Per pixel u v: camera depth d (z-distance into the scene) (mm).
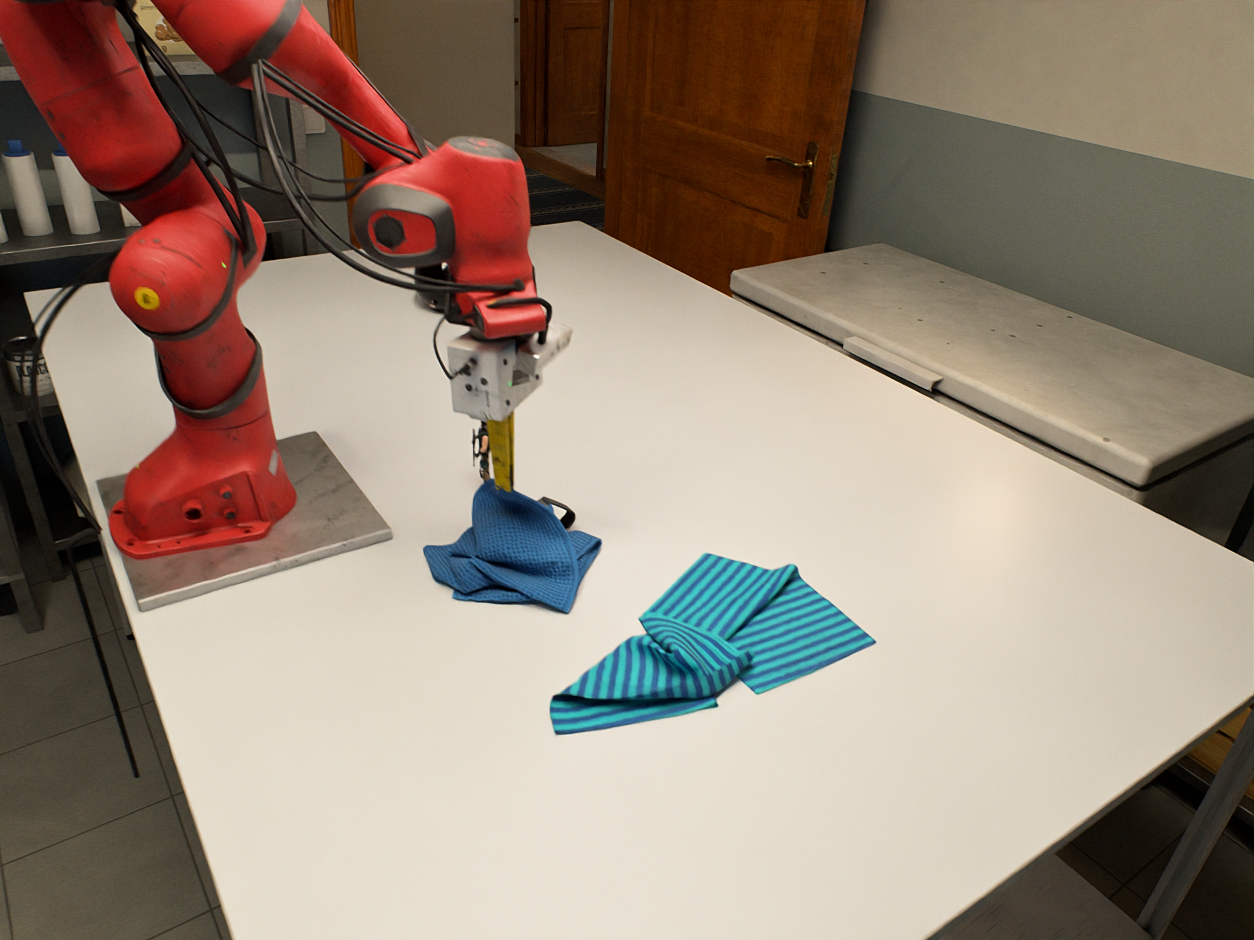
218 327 1035
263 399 1150
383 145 925
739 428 1530
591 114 7415
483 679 1001
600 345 1793
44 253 2114
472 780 884
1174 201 2061
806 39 2509
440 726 940
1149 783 2063
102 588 2455
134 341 1692
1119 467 1624
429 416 1507
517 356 981
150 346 1678
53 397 2298
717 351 1799
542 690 991
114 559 1144
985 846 852
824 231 2657
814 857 832
